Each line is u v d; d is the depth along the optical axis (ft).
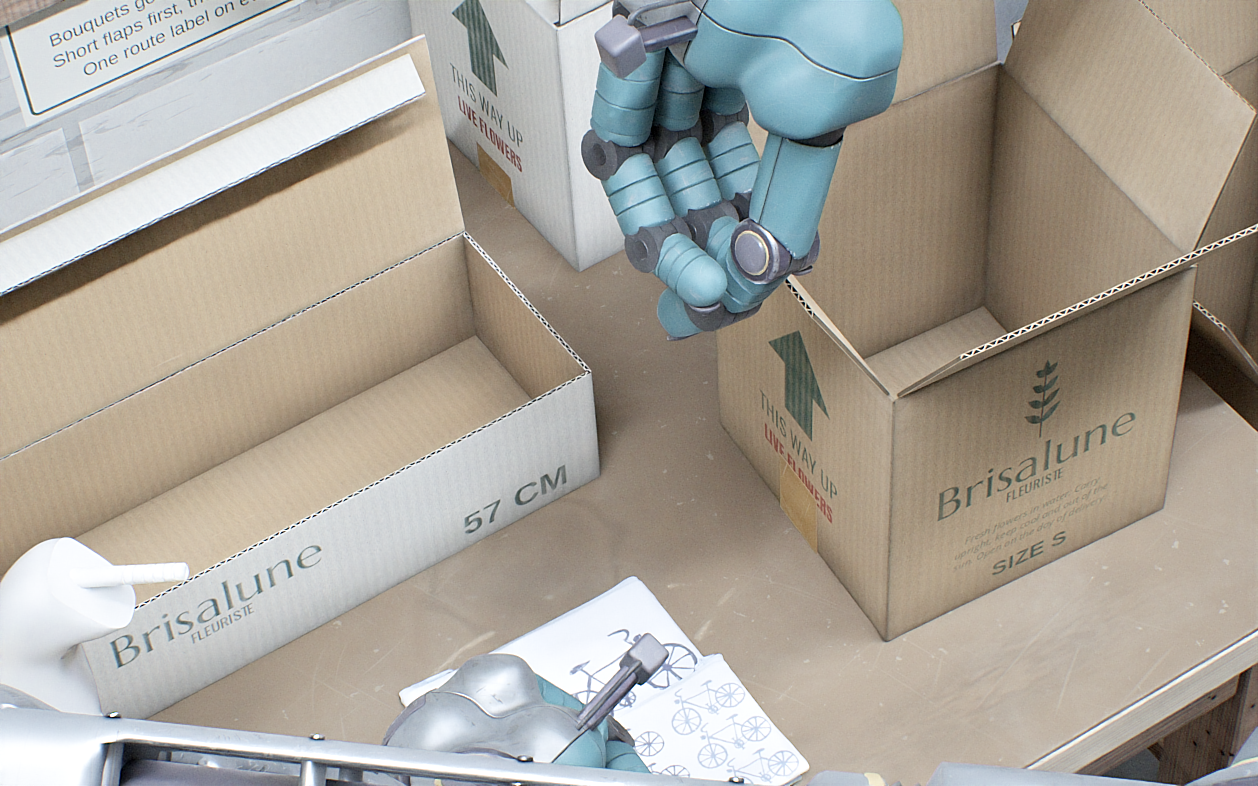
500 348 6.453
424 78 6.034
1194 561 6.020
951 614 5.962
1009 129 6.062
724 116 4.960
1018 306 6.373
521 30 6.309
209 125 6.941
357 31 7.016
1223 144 5.440
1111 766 6.189
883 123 5.931
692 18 4.502
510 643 5.938
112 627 4.877
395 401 6.443
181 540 6.201
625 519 6.188
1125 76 5.656
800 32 4.491
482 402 6.426
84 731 2.872
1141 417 5.825
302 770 2.867
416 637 6.002
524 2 6.220
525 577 6.095
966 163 6.160
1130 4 5.615
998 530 5.844
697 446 6.318
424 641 5.993
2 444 5.919
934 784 2.860
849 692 5.842
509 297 6.237
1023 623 5.936
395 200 6.165
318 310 6.208
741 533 6.143
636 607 5.983
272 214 5.997
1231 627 5.897
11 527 6.086
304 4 6.867
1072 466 5.821
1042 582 6.006
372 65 5.941
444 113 6.976
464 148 6.971
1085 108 5.772
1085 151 5.790
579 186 6.505
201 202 5.878
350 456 6.338
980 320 6.511
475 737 4.805
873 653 5.906
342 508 5.822
